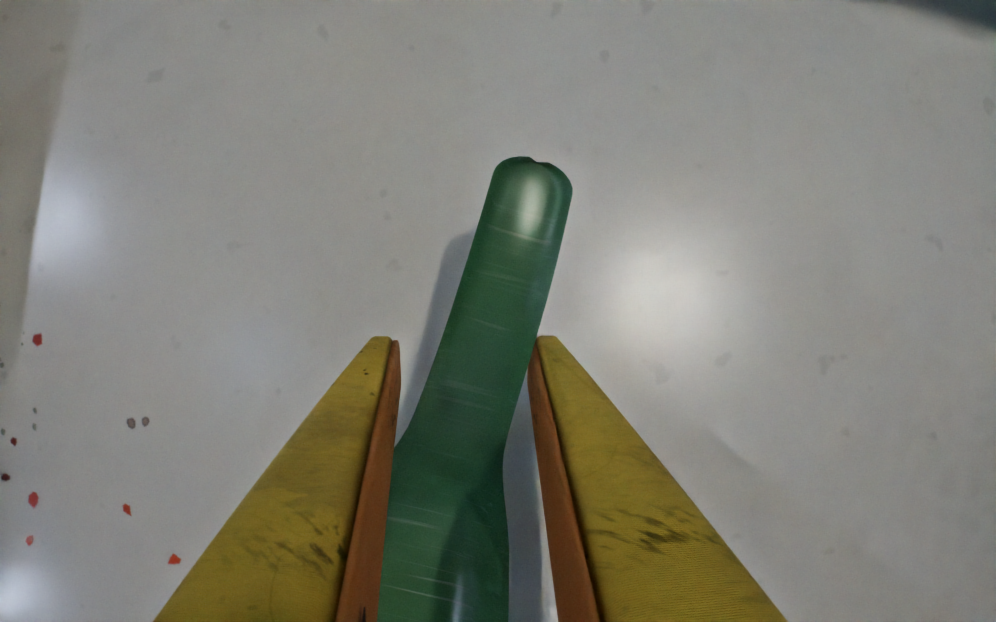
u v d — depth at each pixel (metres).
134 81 0.168
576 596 0.079
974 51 0.172
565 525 0.089
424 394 0.132
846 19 0.172
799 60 0.171
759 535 0.160
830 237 0.167
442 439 0.139
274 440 0.161
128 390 0.161
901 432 0.162
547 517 0.108
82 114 0.167
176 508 0.159
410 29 0.170
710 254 0.166
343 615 0.071
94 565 0.157
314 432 0.104
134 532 0.158
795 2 0.172
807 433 0.162
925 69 0.171
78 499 0.158
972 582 0.159
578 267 0.165
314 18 0.170
